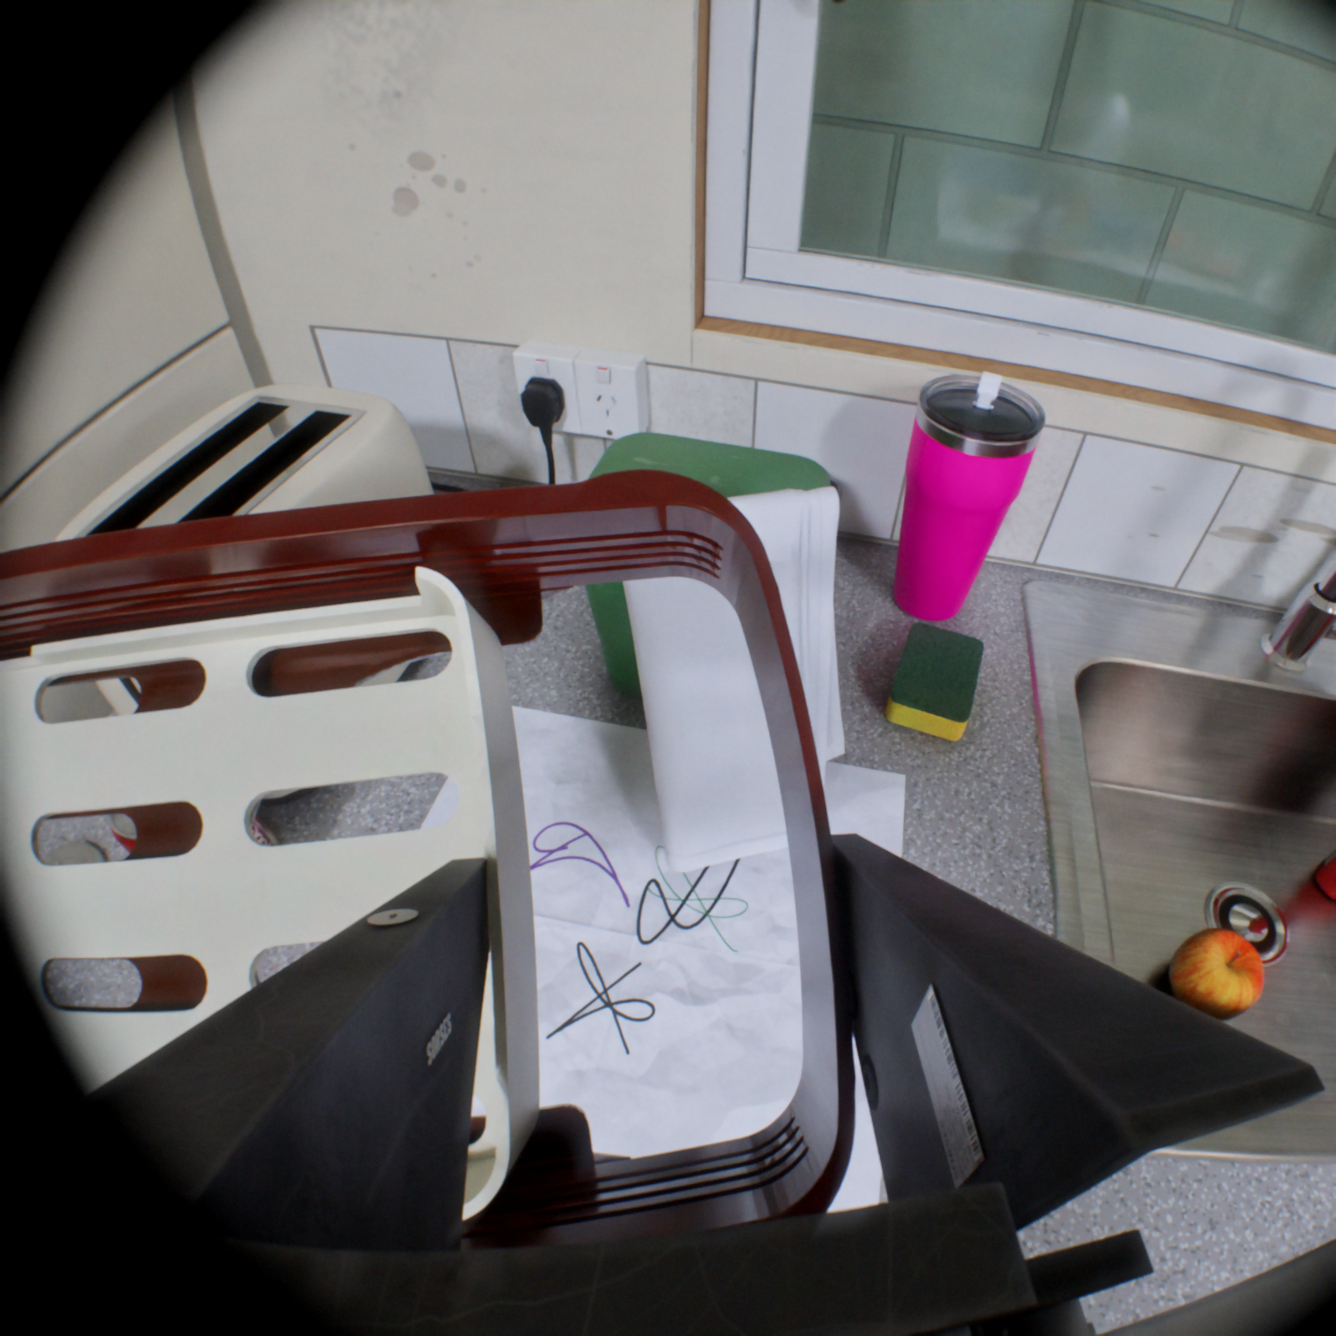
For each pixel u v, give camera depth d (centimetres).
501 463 76.4
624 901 47.0
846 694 61.3
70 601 13.2
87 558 12.1
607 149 53.9
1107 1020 6.4
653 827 50.9
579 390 65.3
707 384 66.9
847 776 55.4
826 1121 12.5
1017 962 7.9
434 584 14.1
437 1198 8.5
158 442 59.0
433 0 46.9
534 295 63.1
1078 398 62.8
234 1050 5.8
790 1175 12.2
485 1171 12.7
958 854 51.7
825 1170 11.5
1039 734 60.0
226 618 15.5
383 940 8.7
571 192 56.5
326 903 14.4
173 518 40.5
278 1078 5.4
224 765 14.8
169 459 44.7
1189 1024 6.2
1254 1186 37.5
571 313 63.9
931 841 52.3
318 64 50.4
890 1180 10.3
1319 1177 37.7
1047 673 64.8
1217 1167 38.3
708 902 47.5
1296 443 62.0
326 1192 5.6
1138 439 64.5
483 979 12.1
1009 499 58.1
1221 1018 58.2
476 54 49.6
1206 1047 5.8
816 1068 13.7
